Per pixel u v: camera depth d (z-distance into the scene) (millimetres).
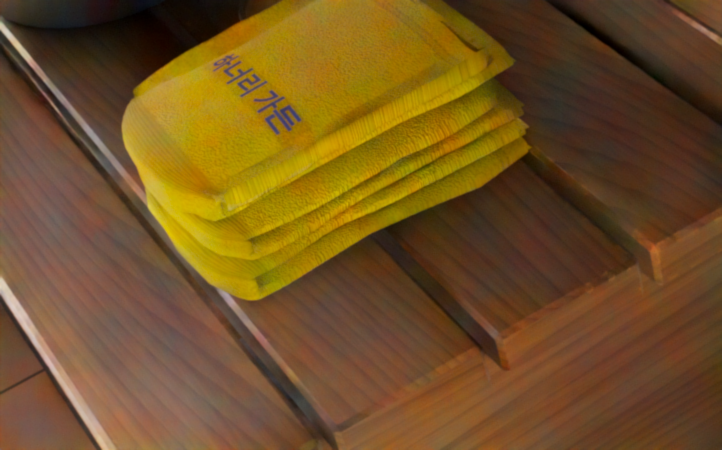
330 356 990
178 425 977
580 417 1085
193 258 1048
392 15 1063
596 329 1053
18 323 1732
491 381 1032
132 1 1269
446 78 1015
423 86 1008
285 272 1036
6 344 1713
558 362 1051
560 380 1060
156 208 1084
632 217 1019
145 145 1021
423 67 1030
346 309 1015
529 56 1152
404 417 968
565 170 1062
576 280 992
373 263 1039
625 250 1002
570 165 1064
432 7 1076
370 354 984
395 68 1029
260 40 1068
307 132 1008
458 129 1032
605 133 1079
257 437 957
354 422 953
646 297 1060
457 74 1018
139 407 994
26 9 1270
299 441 948
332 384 974
